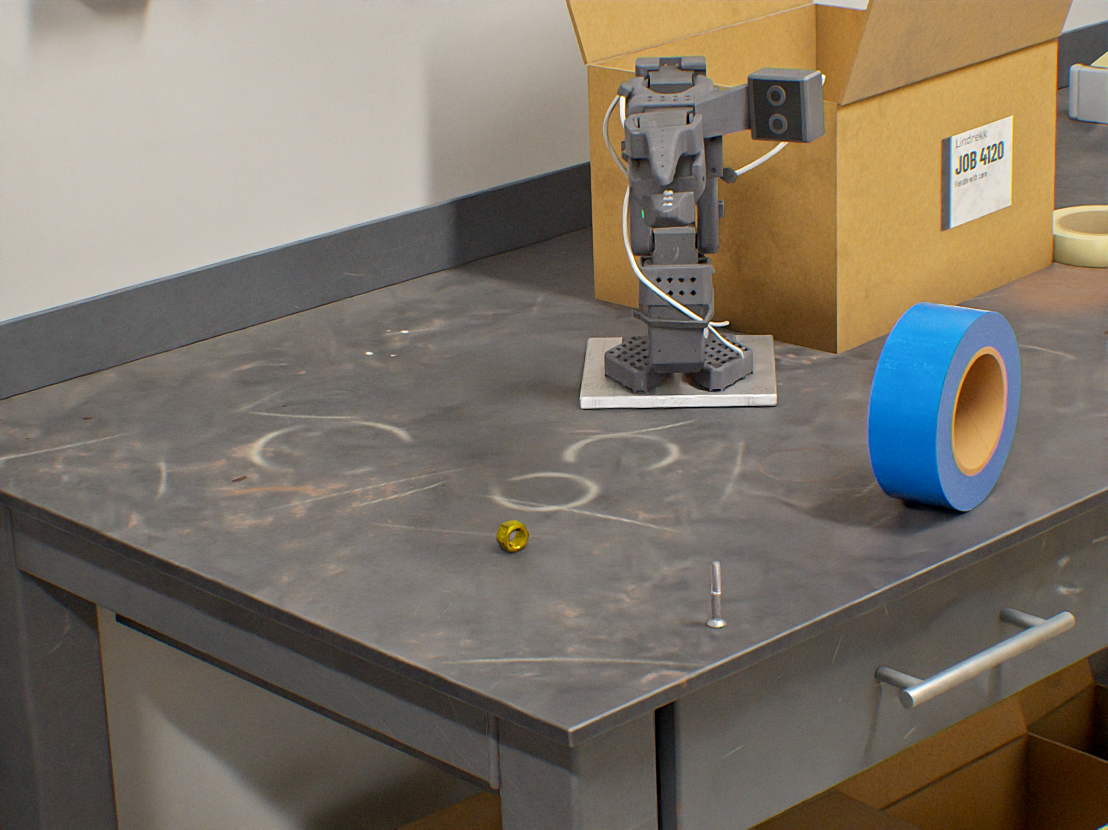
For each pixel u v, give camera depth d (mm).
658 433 2021
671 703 1687
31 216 2157
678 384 2091
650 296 2024
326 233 2334
